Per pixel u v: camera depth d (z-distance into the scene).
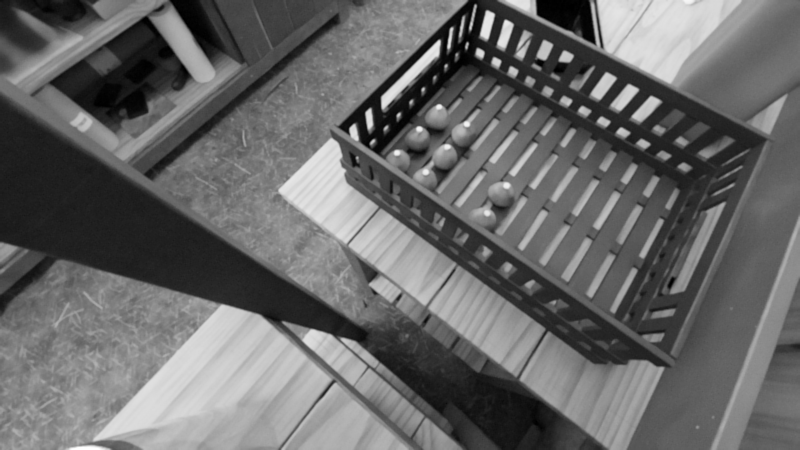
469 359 0.947
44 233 0.128
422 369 1.151
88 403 1.118
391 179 0.370
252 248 1.313
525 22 0.448
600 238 0.452
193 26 1.451
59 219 0.130
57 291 1.252
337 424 0.314
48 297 1.244
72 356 1.170
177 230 0.183
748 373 0.312
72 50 0.992
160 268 0.189
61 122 0.133
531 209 0.467
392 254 0.456
